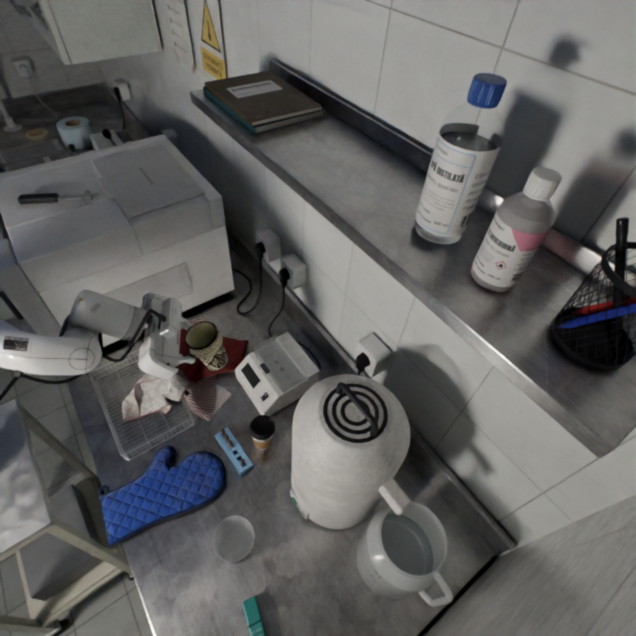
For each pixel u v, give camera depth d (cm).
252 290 144.6
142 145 130.0
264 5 81.5
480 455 83.8
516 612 53.2
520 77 47.0
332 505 79.4
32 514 99.8
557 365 39.6
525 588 58.8
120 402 113.8
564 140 45.9
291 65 82.3
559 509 71.0
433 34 53.8
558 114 45.3
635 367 39.9
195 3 103.6
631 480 56.8
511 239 40.5
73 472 187.6
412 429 100.9
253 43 90.5
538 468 71.2
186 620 82.3
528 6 43.5
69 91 229.5
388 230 52.8
